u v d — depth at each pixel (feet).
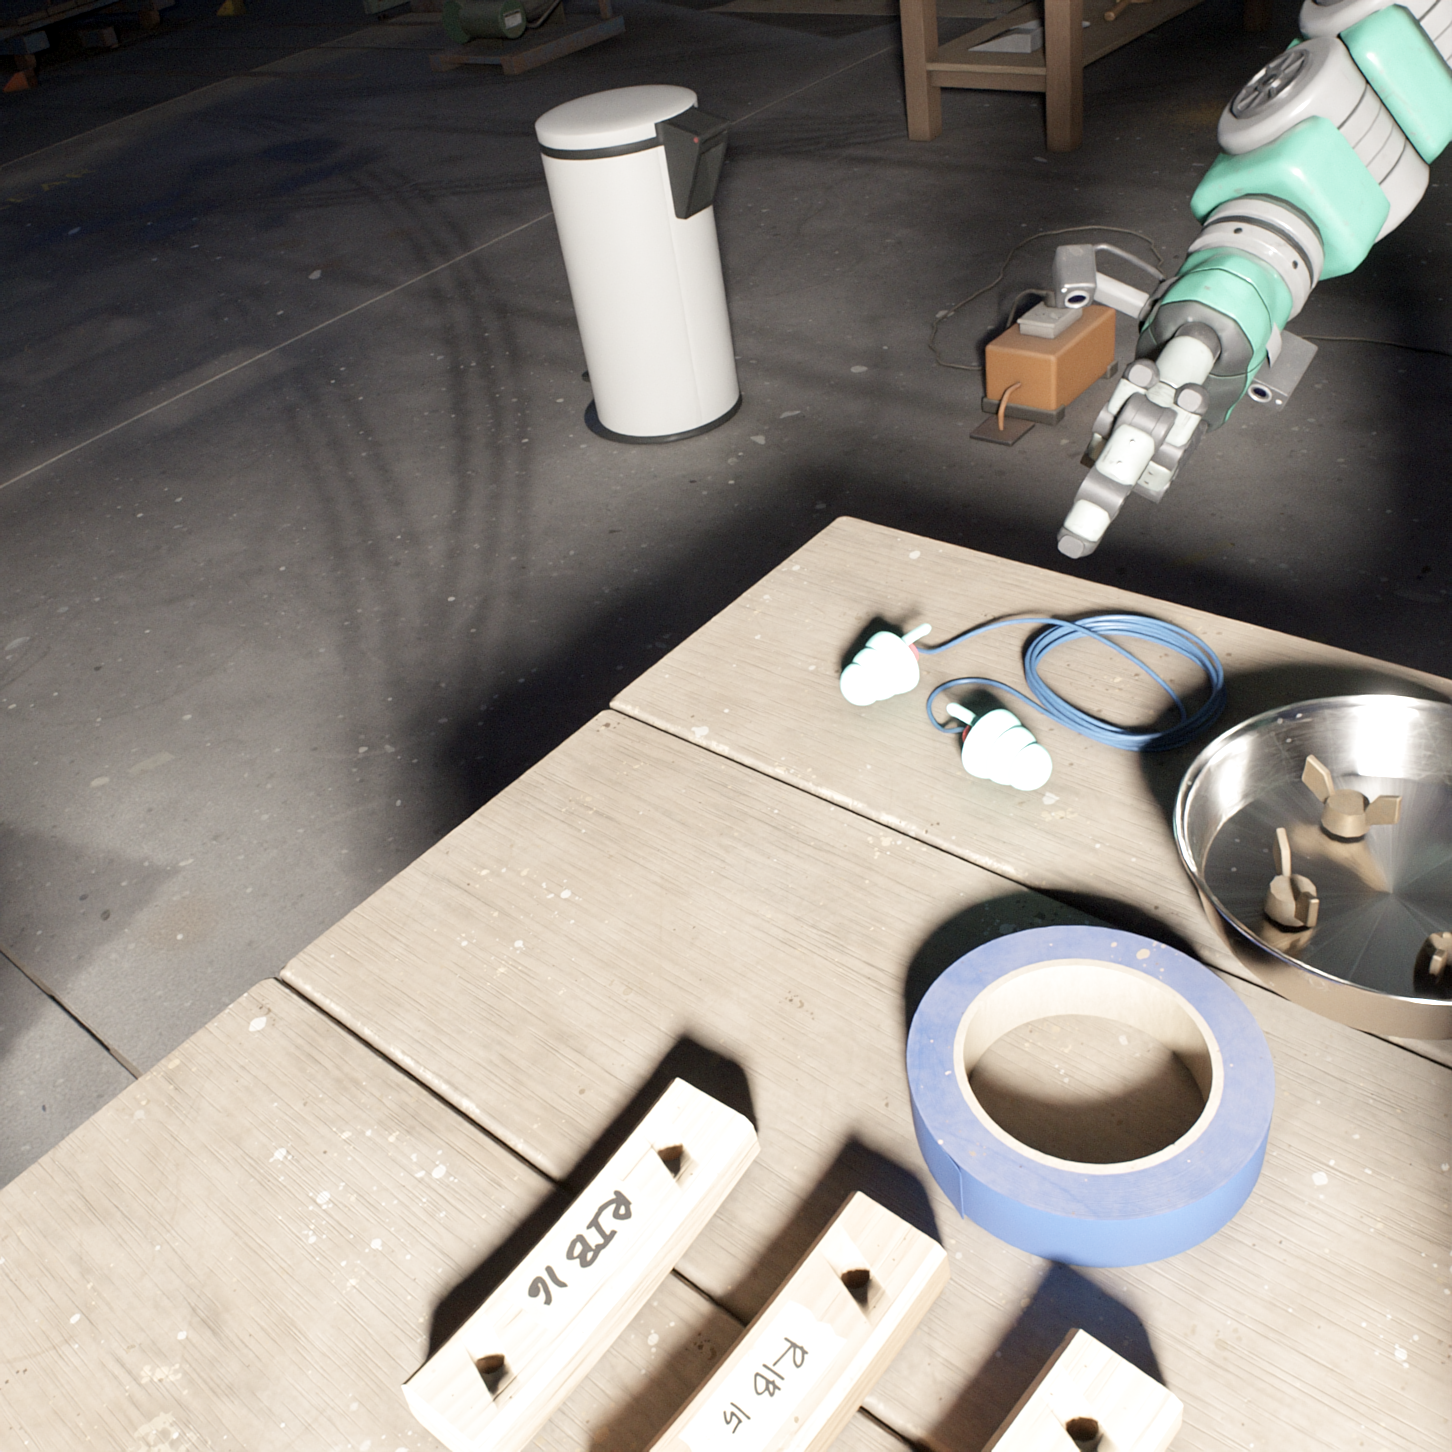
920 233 11.257
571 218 8.202
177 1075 1.682
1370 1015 1.391
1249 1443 1.159
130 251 14.534
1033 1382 1.172
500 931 1.788
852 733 1.997
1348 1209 1.314
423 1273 1.417
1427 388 7.983
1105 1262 1.302
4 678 7.843
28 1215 1.547
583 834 1.914
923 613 2.212
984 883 1.724
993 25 13.568
